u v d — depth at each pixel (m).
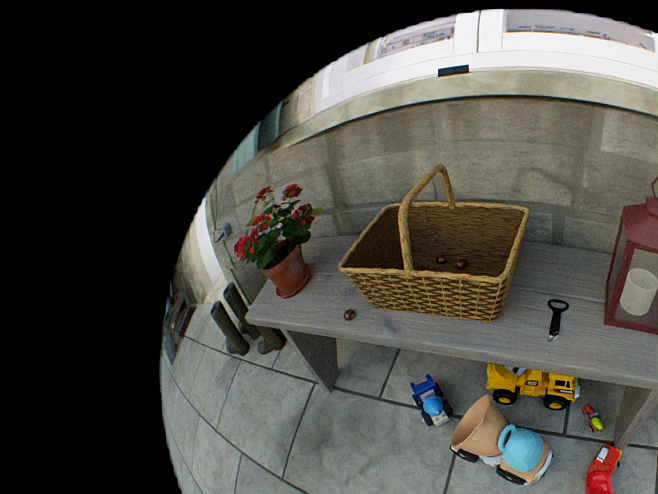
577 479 0.979
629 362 0.656
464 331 0.689
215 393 1.078
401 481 0.962
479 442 0.841
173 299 1.249
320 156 0.638
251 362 1.181
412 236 0.774
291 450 0.983
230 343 1.134
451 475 0.980
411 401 1.104
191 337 1.296
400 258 0.801
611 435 1.050
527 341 0.678
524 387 1.044
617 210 0.733
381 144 0.632
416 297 0.651
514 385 1.029
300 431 1.025
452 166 0.696
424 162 0.686
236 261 1.058
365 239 0.657
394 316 0.712
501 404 1.105
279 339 1.181
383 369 1.168
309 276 0.784
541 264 0.796
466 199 0.784
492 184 0.734
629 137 0.550
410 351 1.207
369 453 1.003
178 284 1.259
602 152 0.605
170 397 1.003
